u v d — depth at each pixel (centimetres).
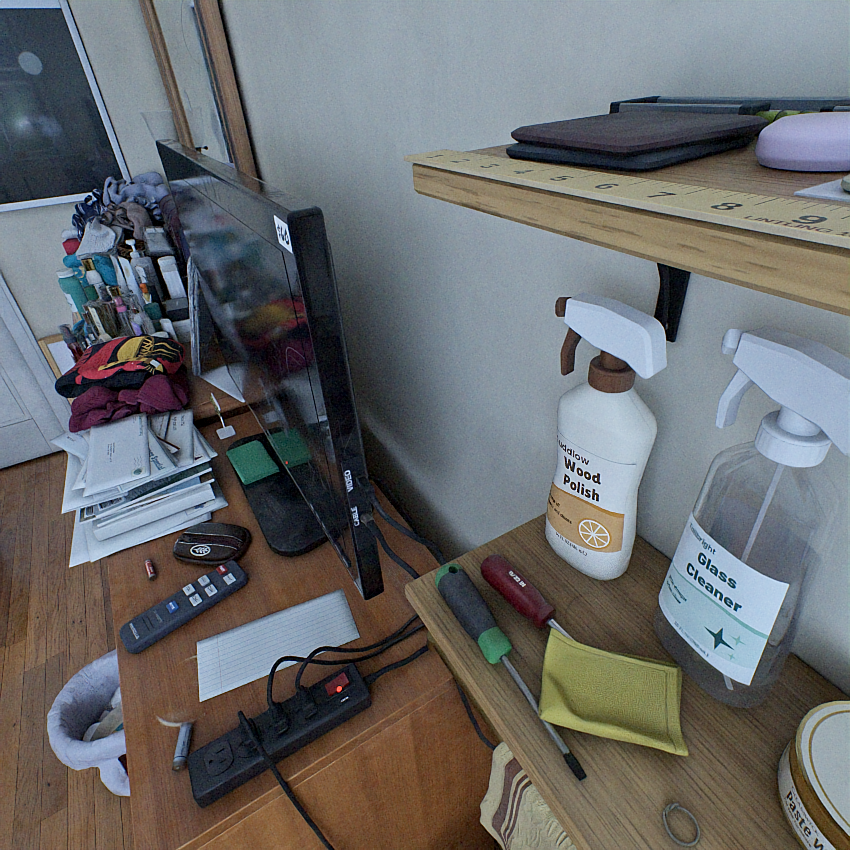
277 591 83.1
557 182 22.2
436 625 46.5
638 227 19.6
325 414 55.0
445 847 96.9
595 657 41.2
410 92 62.9
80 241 191.3
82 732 133.1
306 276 46.4
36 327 230.5
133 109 200.9
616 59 39.0
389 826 80.7
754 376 30.5
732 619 35.5
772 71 30.9
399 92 64.9
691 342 41.2
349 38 71.1
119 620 80.7
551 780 36.2
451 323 72.5
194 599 80.1
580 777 35.8
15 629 179.2
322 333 49.7
